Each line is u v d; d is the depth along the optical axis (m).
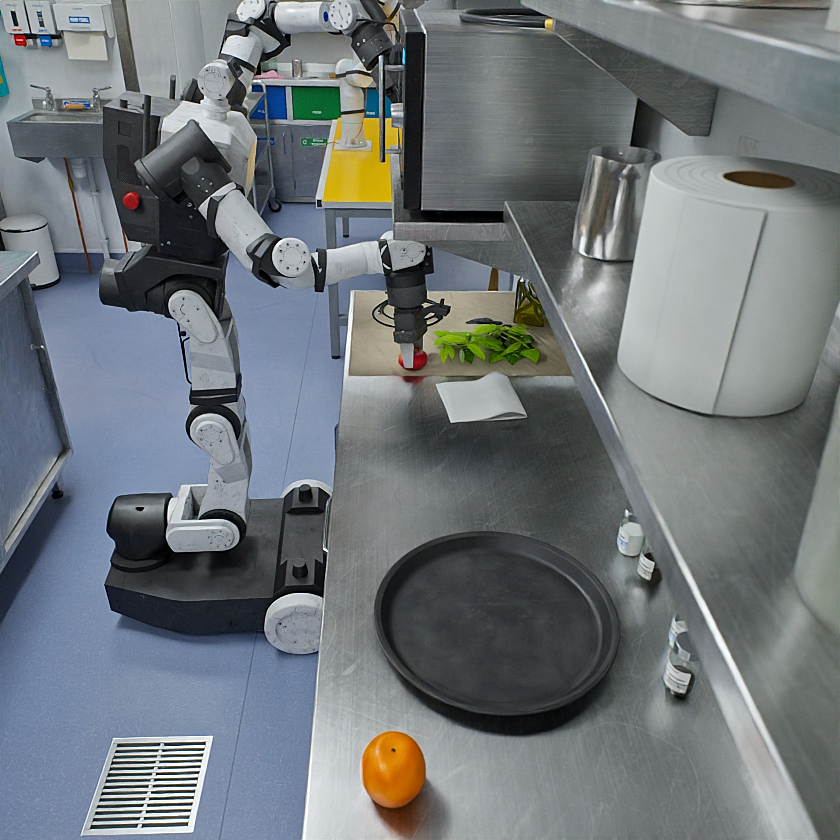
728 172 0.710
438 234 1.401
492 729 0.951
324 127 5.633
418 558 1.191
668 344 0.708
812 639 0.483
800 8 0.636
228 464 2.052
